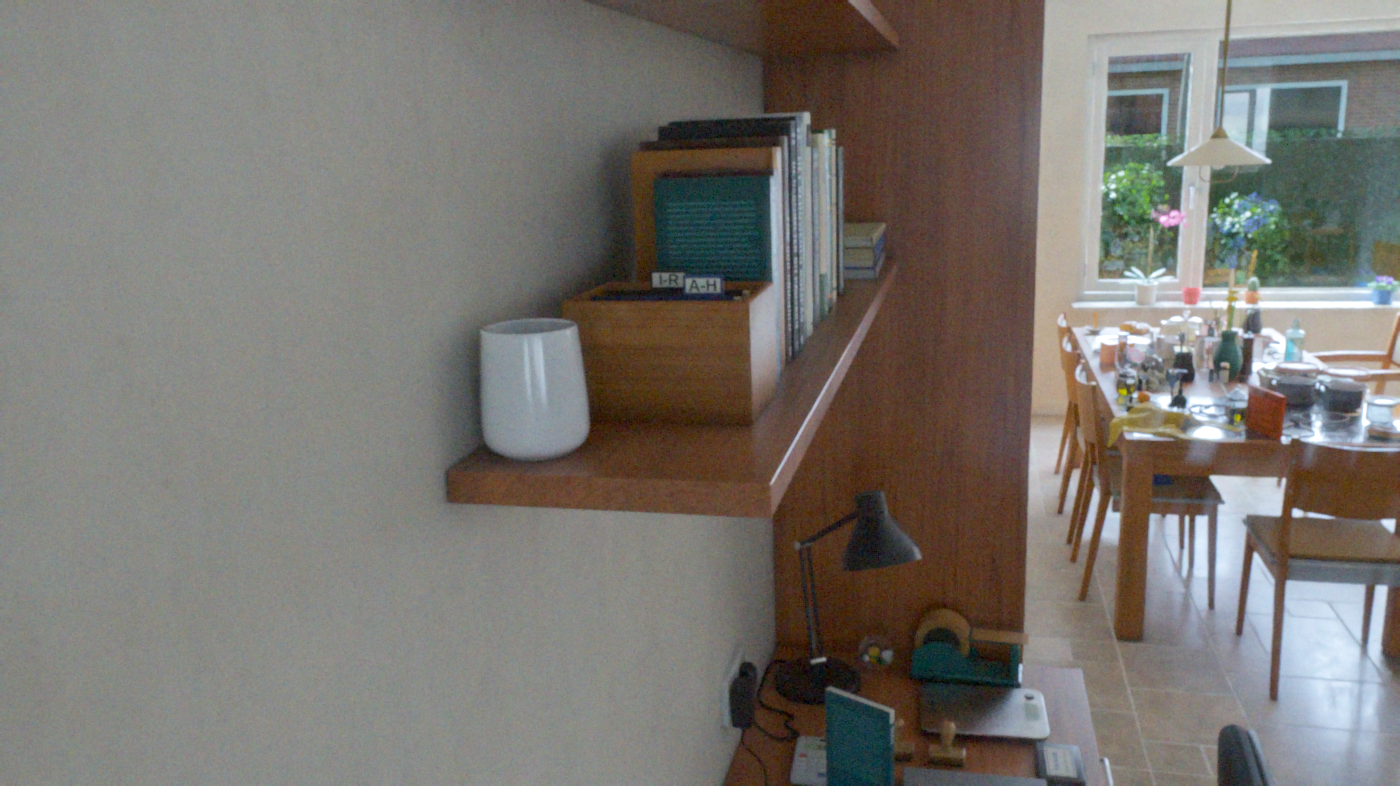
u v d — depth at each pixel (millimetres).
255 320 602
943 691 2044
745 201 1018
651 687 1384
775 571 2256
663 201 1036
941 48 1945
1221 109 4597
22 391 454
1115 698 3561
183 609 551
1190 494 4097
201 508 562
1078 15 6458
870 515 1834
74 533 482
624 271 1242
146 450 524
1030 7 1895
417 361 780
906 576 2190
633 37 1258
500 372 815
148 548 526
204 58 558
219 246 572
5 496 447
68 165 475
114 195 501
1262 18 6235
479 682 890
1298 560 3495
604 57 1160
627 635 1281
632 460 830
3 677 448
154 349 527
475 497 821
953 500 2131
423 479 792
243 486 595
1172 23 6350
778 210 1058
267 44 607
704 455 836
